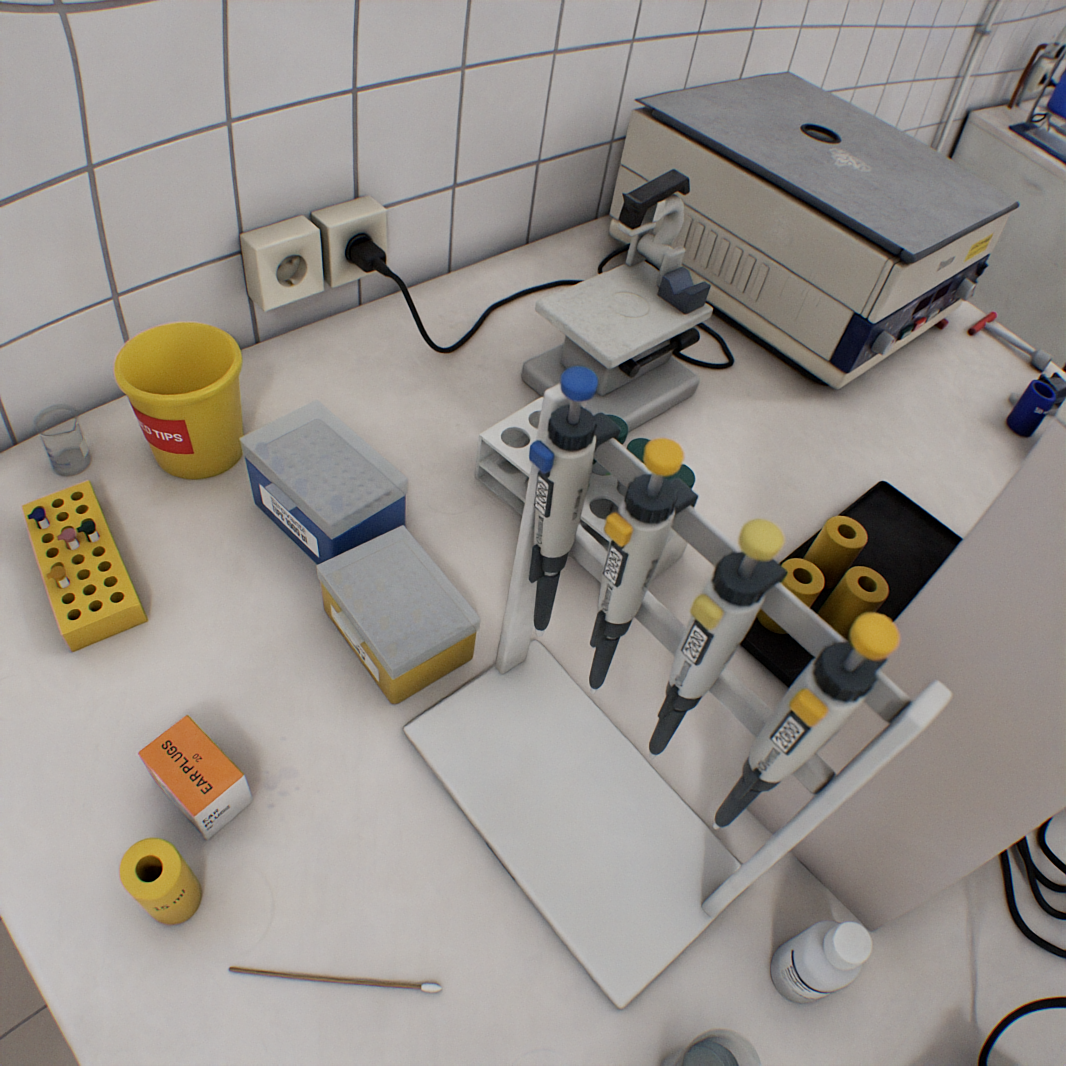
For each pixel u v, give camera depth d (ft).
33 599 2.293
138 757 2.056
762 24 3.978
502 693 2.276
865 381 3.543
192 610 2.351
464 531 2.683
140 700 2.154
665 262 2.965
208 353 2.621
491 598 2.525
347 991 1.788
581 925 1.917
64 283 2.442
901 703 1.219
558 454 1.408
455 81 2.996
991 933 2.047
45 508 2.391
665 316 2.935
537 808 2.082
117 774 2.018
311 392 3.003
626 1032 1.813
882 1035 1.853
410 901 1.935
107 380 2.808
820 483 3.080
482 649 2.403
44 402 2.671
